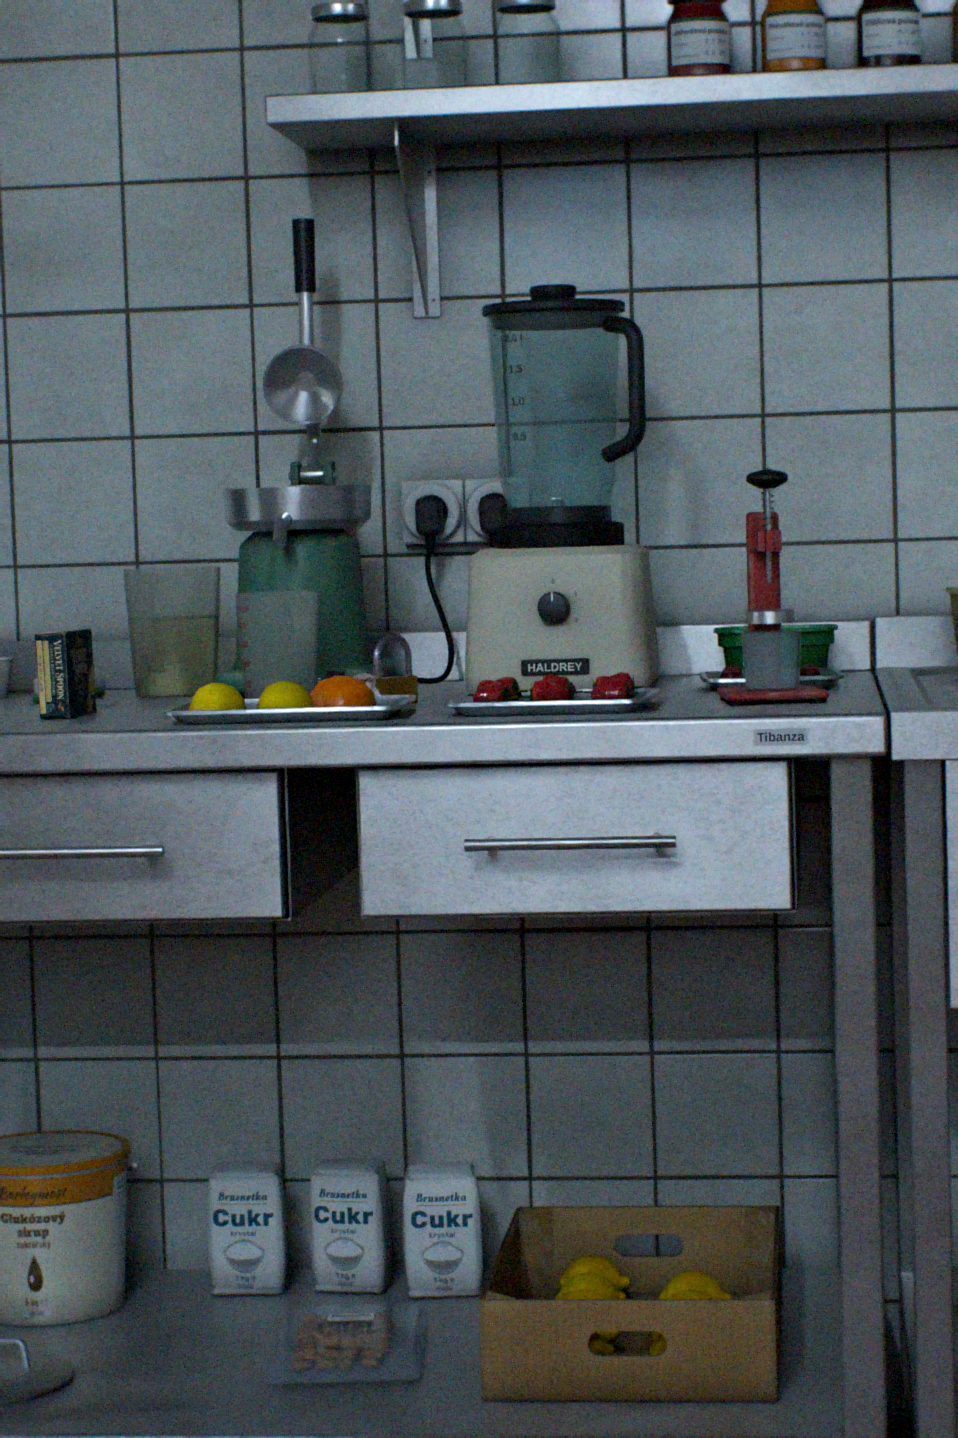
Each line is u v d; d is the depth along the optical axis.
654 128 3.368
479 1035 3.531
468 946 3.525
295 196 3.481
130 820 2.867
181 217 3.498
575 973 3.513
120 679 3.529
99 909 2.877
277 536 3.139
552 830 2.822
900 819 3.396
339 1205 3.409
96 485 3.534
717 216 3.428
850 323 3.420
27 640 3.557
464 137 3.395
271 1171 3.419
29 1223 3.307
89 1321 3.339
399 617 3.504
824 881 3.471
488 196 3.456
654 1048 3.509
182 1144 3.582
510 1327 2.980
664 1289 3.231
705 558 3.459
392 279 3.476
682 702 2.990
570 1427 2.900
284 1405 3.001
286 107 3.223
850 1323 2.825
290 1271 3.531
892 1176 3.490
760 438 3.442
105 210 3.508
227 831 2.857
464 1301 3.374
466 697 2.979
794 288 3.425
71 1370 3.118
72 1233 3.319
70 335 3.524
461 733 2.799
